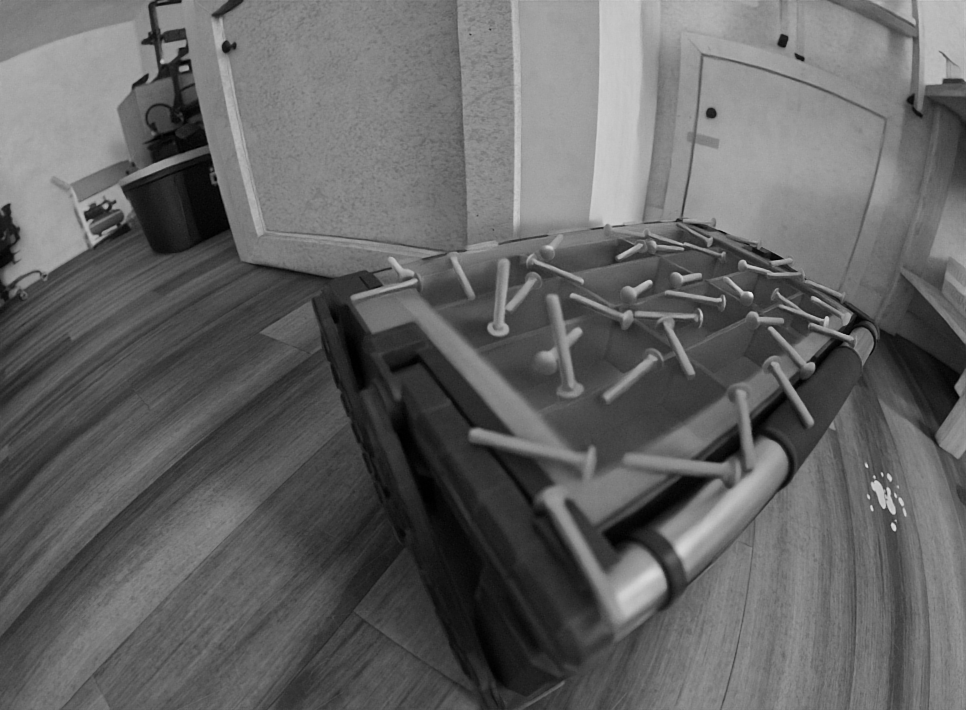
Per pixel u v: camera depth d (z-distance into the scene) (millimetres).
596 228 383
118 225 2221
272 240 920
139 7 1435
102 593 342
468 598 225
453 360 217
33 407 655
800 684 212
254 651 310
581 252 383
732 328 245
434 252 695
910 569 235
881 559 265
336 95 574
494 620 158
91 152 1974
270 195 852
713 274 412
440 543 243
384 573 370
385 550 389
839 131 496
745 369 278
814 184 647
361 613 340
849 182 560
